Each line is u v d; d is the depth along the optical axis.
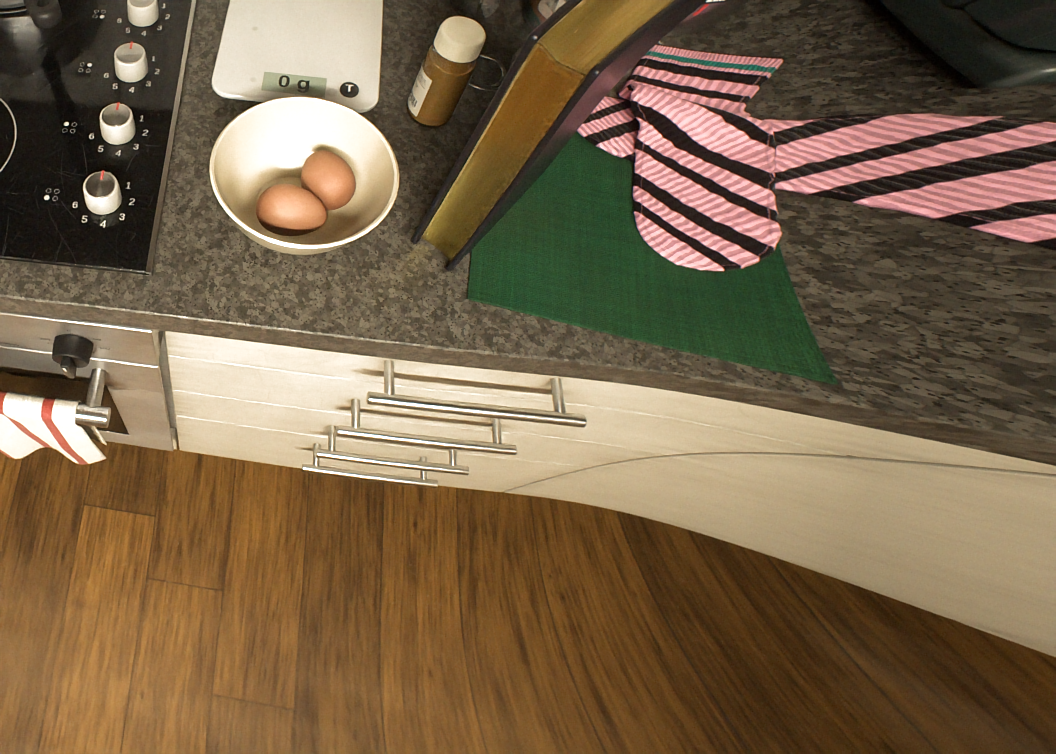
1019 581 0.781
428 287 0.506
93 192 0.545
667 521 1.032
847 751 1.078
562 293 0.488
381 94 0.606
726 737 1.069
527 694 1.073
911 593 0.964
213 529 1.247
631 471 0.811
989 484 0.579
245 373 0.697
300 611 1.159
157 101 0.620
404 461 0.802
